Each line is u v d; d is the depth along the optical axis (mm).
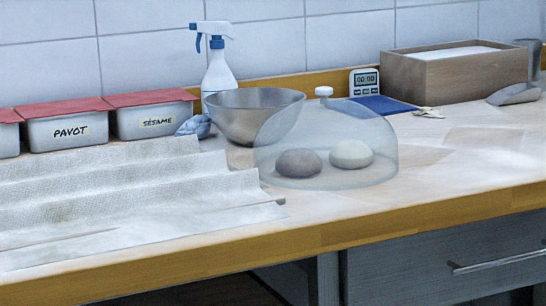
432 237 1569
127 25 2056
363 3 2290
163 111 1958
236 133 1837
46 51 1995
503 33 2488
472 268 1564
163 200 1487
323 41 2268
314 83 2255
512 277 1665
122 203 1459
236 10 2155
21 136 1989
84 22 2015
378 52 2340
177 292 1711
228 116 1816
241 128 1822
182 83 2141
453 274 1553
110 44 2050
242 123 1814
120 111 1924
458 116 2061
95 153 1704
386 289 1554
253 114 1797
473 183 1590
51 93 2020
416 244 1558
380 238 1487
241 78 2200
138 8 2057
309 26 2243
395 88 2244
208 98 1911
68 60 2019
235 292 1702
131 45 2070
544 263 1690
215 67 2052
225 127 1842
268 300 1663
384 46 2343
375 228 1479
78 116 1890
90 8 2013
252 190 1546
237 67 2189
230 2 2144
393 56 2231
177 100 1956
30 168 1654
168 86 2129
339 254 1579
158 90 2060
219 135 1973
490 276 1643
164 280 1345
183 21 2108
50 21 1984
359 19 2296
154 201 1481
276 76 2214
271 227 1415
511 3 2477
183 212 1457
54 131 1878
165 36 2098
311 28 2246
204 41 2140
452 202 1531
